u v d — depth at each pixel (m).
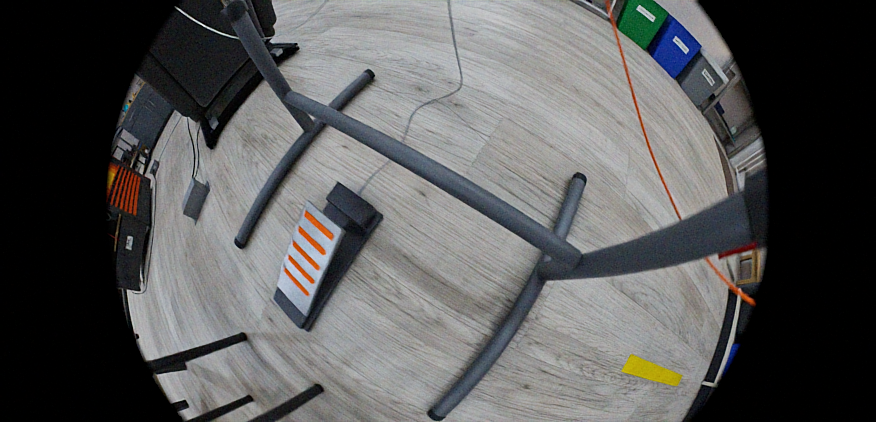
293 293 0.327
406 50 0.555
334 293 0.363
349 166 0.437
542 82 0.510
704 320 0.238
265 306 0.348
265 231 0.398
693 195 0.404
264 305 0.348
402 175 0.428
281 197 0.421
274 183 0.407
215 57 0.276
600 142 0.452
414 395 0.303
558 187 0.416
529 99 0.486
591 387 0.276
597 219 0.394
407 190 0.418
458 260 0.380
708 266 0.309
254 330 0.326
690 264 0.331
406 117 0.470
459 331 0.343
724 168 0.460
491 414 0.282
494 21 0.628
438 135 0.453
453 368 0.321
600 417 0.230
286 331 0.334
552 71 0.529
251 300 0.349
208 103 0.378
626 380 0.260
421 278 0.372
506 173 0.426
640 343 0.291
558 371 0.304
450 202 0.410
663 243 0.092
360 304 0.358
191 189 0.357
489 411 0.285
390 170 0.431
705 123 0.592
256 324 0.332
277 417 0.142
